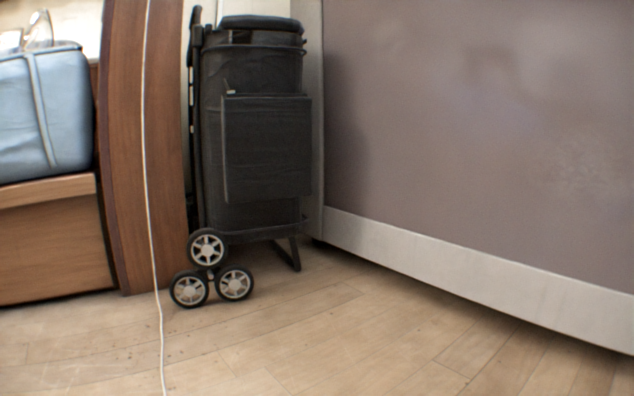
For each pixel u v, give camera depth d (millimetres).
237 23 552
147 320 539
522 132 429
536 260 432
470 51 472
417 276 628
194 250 899
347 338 515
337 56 729
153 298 621
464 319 543
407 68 582
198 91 601
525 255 448
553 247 407
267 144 589
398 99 613
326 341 508
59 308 523
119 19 505
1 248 443
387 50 611
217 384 398
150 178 615
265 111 575
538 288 425
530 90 404
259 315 585
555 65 361
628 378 265
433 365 431
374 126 675
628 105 278
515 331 480
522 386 348
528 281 440
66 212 538
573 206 375
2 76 388
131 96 560
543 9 349
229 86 577
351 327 547
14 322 427
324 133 808
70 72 493
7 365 305
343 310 603
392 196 664
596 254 347
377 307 609
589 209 354
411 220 632
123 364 407
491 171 483
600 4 266
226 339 506
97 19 2876
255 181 593
